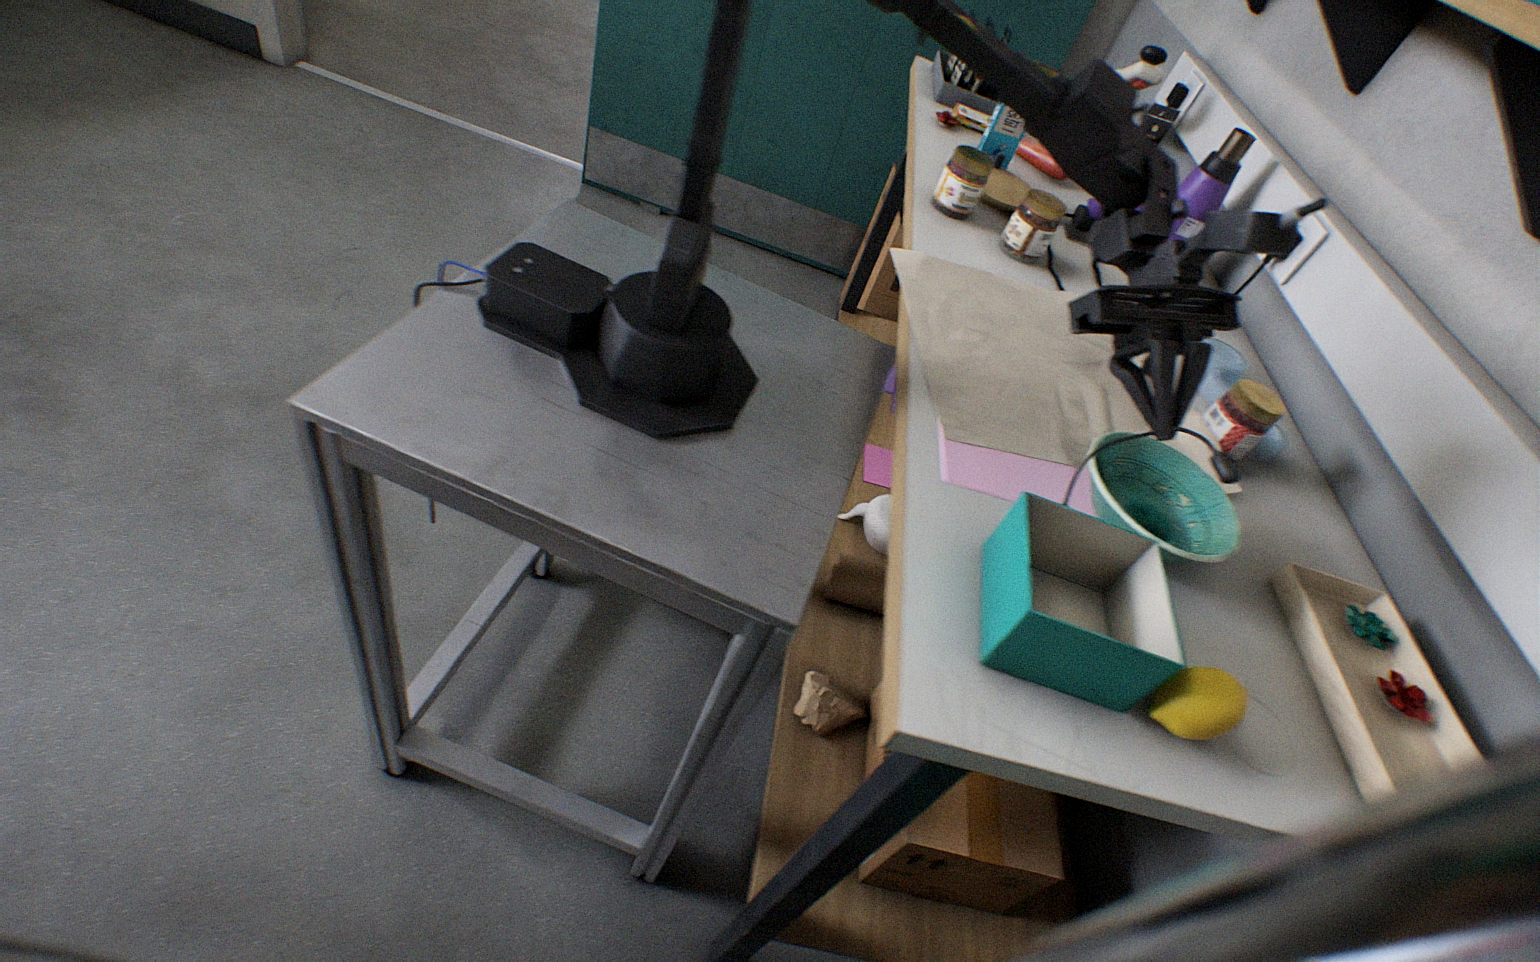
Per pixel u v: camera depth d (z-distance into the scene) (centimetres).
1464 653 73.9
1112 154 57.0
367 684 98.8
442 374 71.0
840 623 135.4
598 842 123.6
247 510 141.9
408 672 131.7
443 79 274.3
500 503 65.0
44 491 132.6
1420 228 94.0
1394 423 82.7
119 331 159.1
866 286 220.4
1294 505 88.7
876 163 241.0
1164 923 6.6
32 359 148.6
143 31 233.3
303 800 114.4
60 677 115.2
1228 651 67.7
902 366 83.8
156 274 172.3
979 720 54.1
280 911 105.1
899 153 238.1
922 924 105.3
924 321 89.0
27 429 139.0
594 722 136.5
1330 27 106.3
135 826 106.3
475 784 112.8
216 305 171.9
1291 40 132.5
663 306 70.8
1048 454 78.9
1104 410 88.8
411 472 65.9
